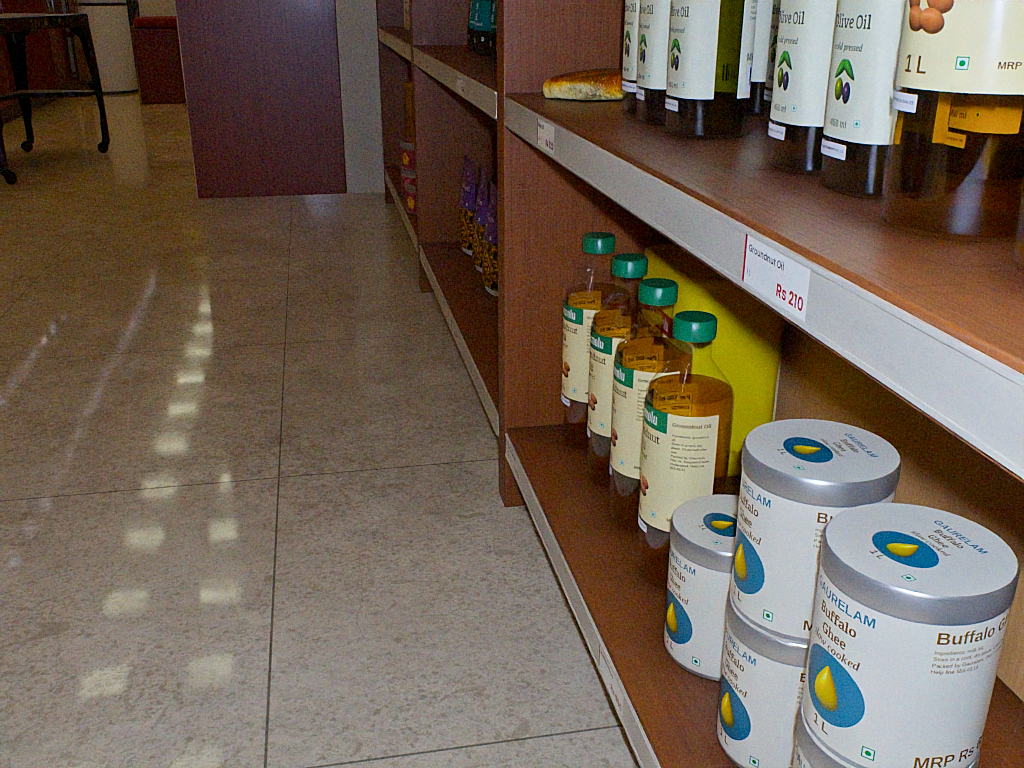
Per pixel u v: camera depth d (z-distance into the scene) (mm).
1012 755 766
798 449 689
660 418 909
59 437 1592
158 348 1985
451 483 1446
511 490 1371
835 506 650
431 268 2103
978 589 529
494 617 1139
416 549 1276
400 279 2456
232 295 2327
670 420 902
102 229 2958
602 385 1123
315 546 1283
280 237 2866
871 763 572
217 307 2239
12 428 1625
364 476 1467
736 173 667
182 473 1475
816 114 639
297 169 3418
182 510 1371
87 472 1478
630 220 1263
